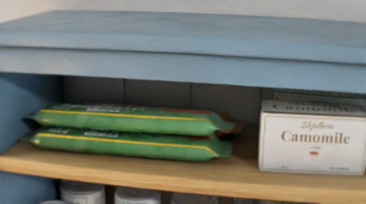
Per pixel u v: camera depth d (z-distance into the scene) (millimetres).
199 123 660
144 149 678
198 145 671
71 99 901
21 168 684
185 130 665
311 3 805
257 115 845
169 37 583
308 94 732
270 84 586
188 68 600
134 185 656
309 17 811
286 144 647
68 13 813
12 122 730
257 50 567
